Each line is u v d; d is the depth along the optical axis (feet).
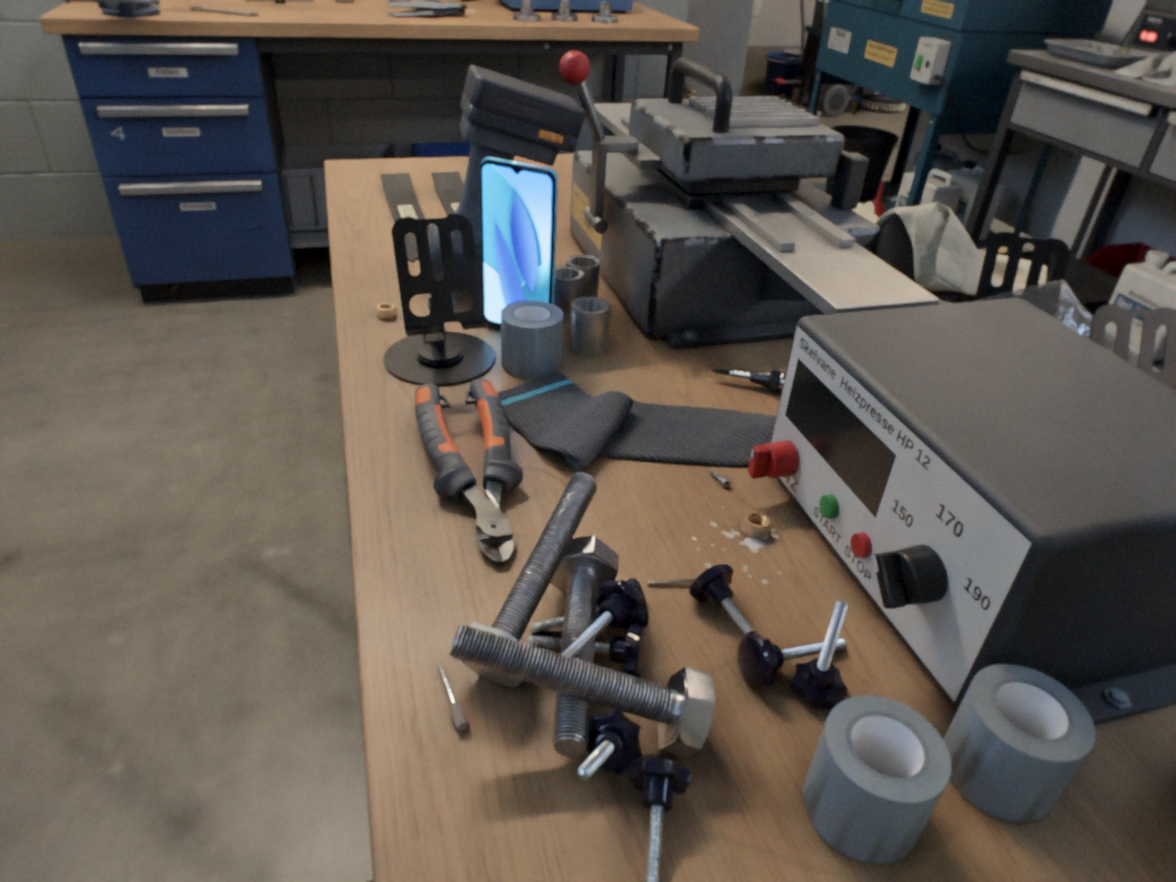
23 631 5.012
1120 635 1.418
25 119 9.327
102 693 4.671
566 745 1.273
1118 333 1.934
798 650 1.499
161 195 8.135
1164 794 1.336
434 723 1.375
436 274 2.651
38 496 6.067
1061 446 1.412
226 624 5.143
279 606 5.291
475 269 2.237
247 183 8.197
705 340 2.555
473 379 2.326
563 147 2.486
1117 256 9.115
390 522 1.794
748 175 2.583
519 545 1.754
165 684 4.745
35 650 4.897
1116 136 7.151
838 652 1.552
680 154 2.514
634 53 8.726
